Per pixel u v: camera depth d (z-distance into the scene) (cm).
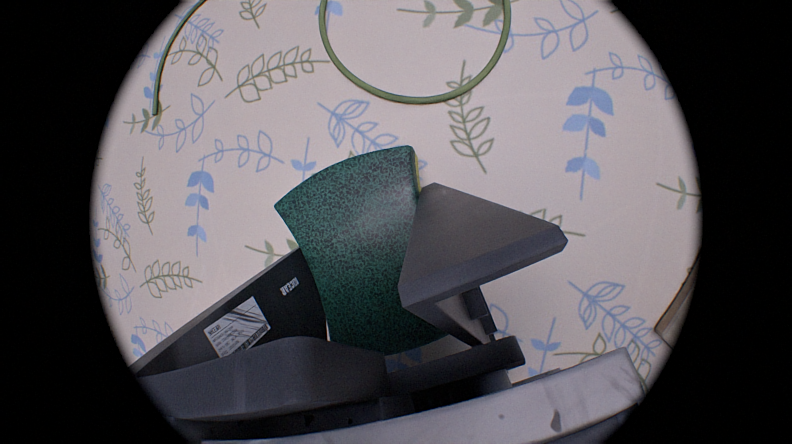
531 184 12.7
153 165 16.9
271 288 9.7
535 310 12.9
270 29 14.7
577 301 12.5
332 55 13.7
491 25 12.5
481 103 12.9
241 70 15.2
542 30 12.1
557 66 12.1
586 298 12.4
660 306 11.7
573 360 12.7
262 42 14.8
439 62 13.1
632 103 11.5
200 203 16.2
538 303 12.9
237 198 15.7
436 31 13.0
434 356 14.0
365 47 13.7
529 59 12.3
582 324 12.5
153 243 17.3
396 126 13.7
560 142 12.3
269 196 15.2
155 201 17.0
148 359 5.2
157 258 17.3
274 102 14.9
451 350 13.8
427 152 13.5
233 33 15.2
